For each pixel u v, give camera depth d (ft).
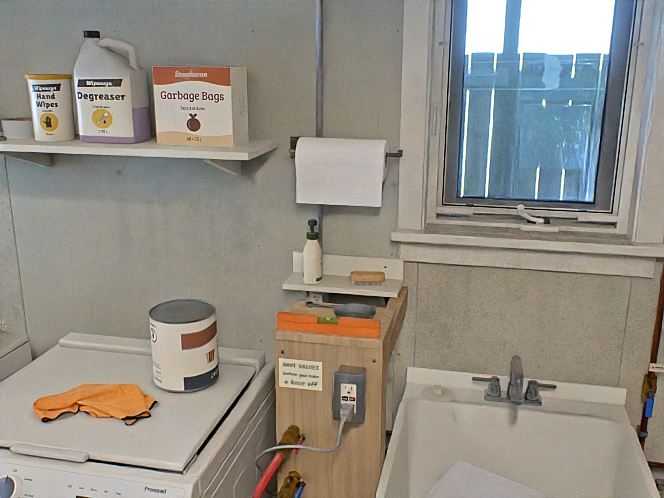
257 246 6.621
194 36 6.206
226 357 6.255
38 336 7.463
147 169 6.656
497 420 6.149
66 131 6.168
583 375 6.258
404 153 6.019
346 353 4.951
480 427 6.198
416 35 5.736
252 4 6.018
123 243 6.930
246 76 5.941
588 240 5.855
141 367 6.144
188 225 6.720
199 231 6.712
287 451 4.903
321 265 6.219
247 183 6.471
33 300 7.352
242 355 6.279
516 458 6.186
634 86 5.762
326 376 5.035
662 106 5.476
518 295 6.191
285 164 6.341
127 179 6.730
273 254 6.607
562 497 6.170
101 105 5.920
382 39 5.859
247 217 6.563
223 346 6.997
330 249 6.467
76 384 5.825
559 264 5.991
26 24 6.527
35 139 6.193
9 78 6.716
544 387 6.157
